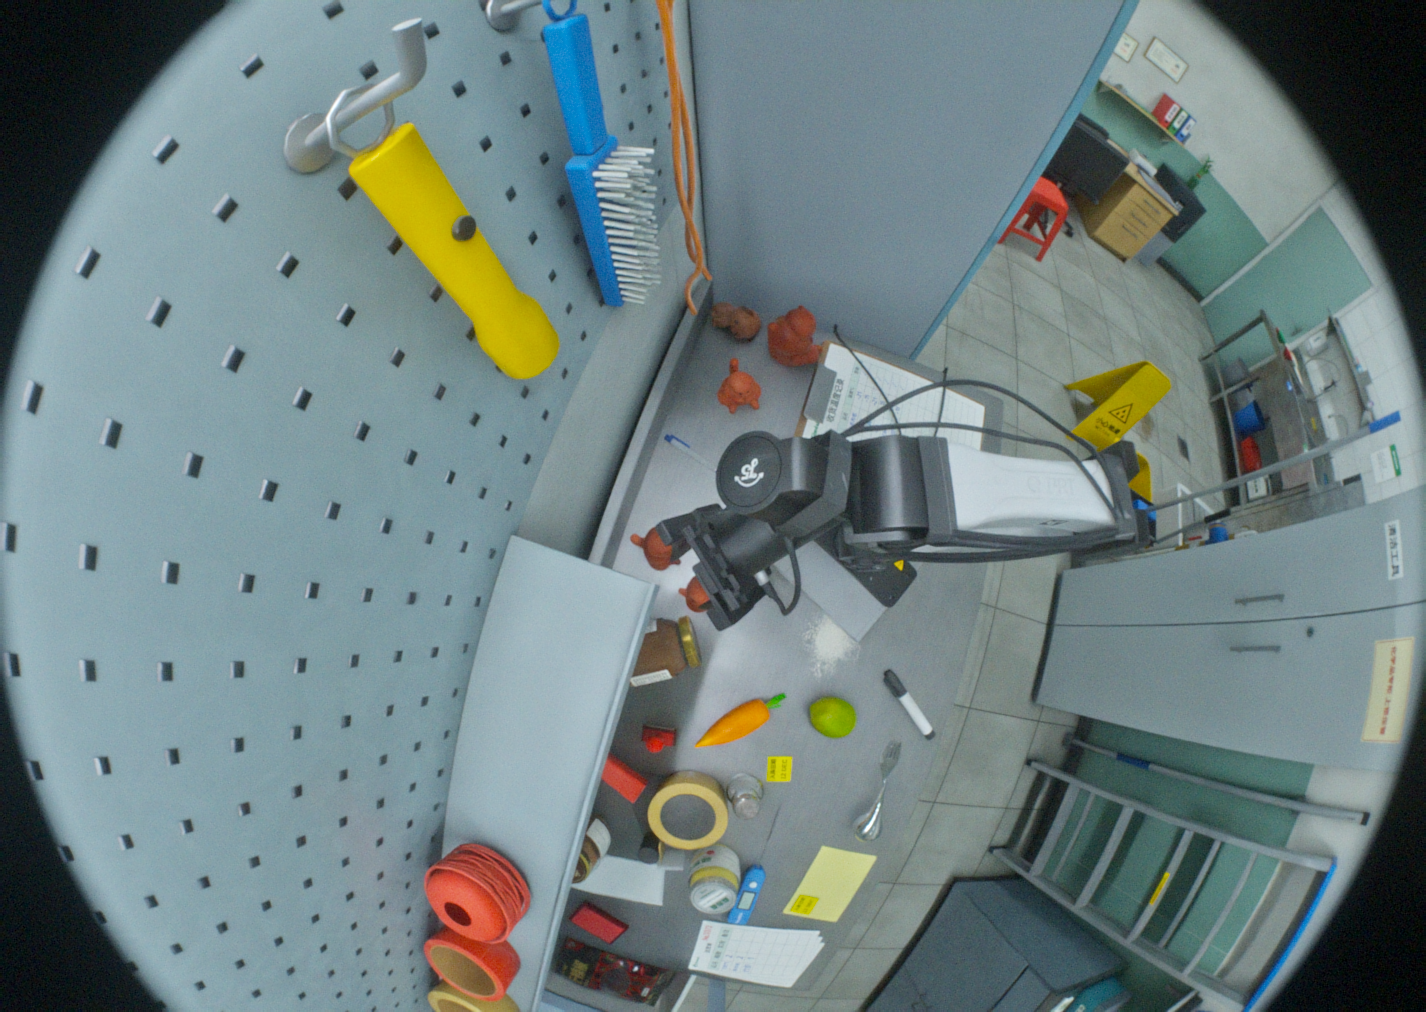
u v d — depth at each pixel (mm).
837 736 507
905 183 377
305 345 101
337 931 119
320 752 143
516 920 231
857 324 703
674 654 504
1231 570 512
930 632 569
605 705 298
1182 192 868
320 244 85
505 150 146
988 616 1381
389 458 173
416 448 191
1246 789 324
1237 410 1288
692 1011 1110
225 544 85
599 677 302
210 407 66
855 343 647
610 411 513
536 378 286
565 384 332
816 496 262
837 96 284
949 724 1323
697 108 347
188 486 64
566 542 506
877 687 559
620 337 461
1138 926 382
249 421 86
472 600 288
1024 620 1370
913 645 567
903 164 349
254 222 51
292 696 126
